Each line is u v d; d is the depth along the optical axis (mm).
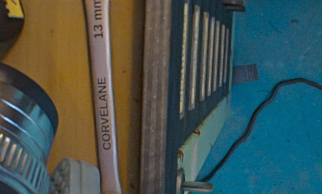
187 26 393
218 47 722
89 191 145
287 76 1253
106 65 323
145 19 301
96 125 337
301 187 1303
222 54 786
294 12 1221
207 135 630
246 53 1250
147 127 314
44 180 136
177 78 341
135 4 319
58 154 343
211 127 678
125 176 342
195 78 470
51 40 328
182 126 424
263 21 1232
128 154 339
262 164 1300
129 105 332
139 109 332
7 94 133
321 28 1223
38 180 133
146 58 306
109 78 324
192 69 445
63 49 329
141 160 318
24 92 137
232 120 1285
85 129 338
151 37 303
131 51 325
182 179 417
